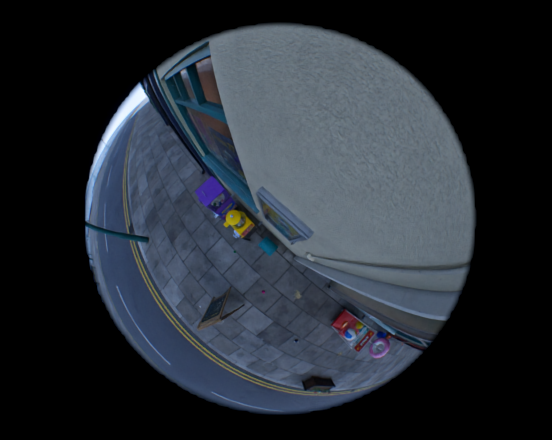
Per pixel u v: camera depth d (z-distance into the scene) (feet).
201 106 1.273
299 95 0.411
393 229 0.597
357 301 4.046
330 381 3.664
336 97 0.317
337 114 0.387
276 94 0.472
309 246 2.799
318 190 0.979
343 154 0.548
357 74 0.166
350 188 0.693
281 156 0.972
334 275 2.408
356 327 4.568
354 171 0.576
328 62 0.179
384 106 0.209
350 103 0.302
